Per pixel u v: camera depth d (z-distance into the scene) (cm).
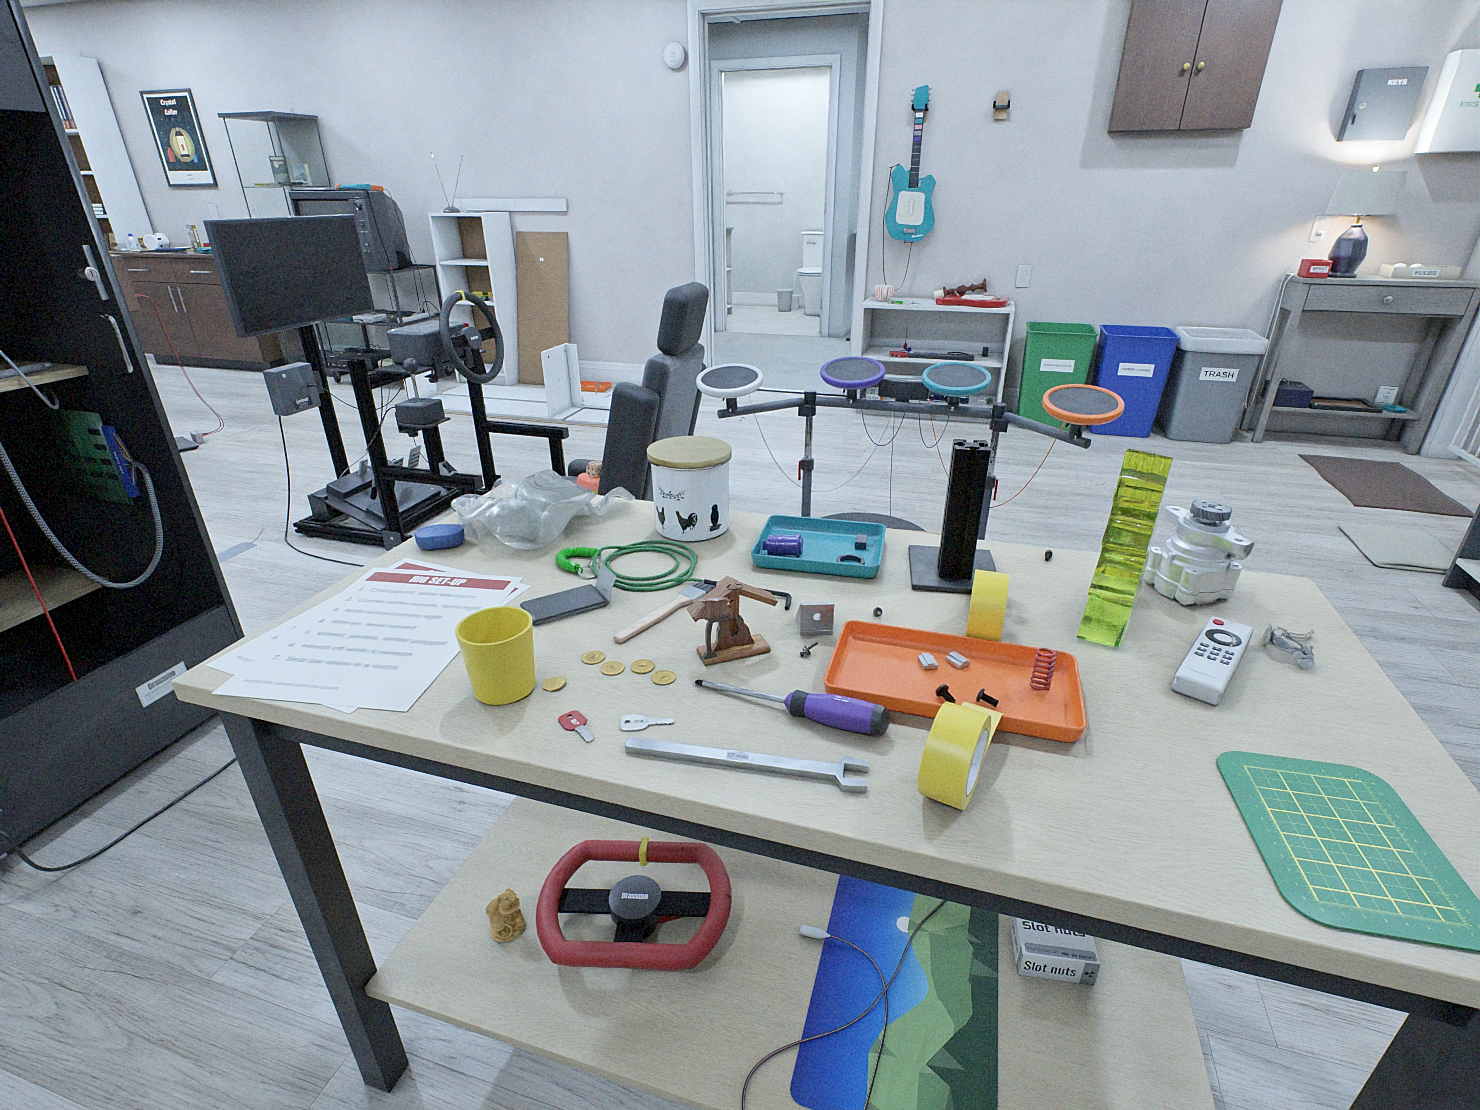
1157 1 337.2
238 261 244.2
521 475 347.5
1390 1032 117.4
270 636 84.6
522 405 452.1
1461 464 354.9
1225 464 356.5
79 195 140.6
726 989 101.3
